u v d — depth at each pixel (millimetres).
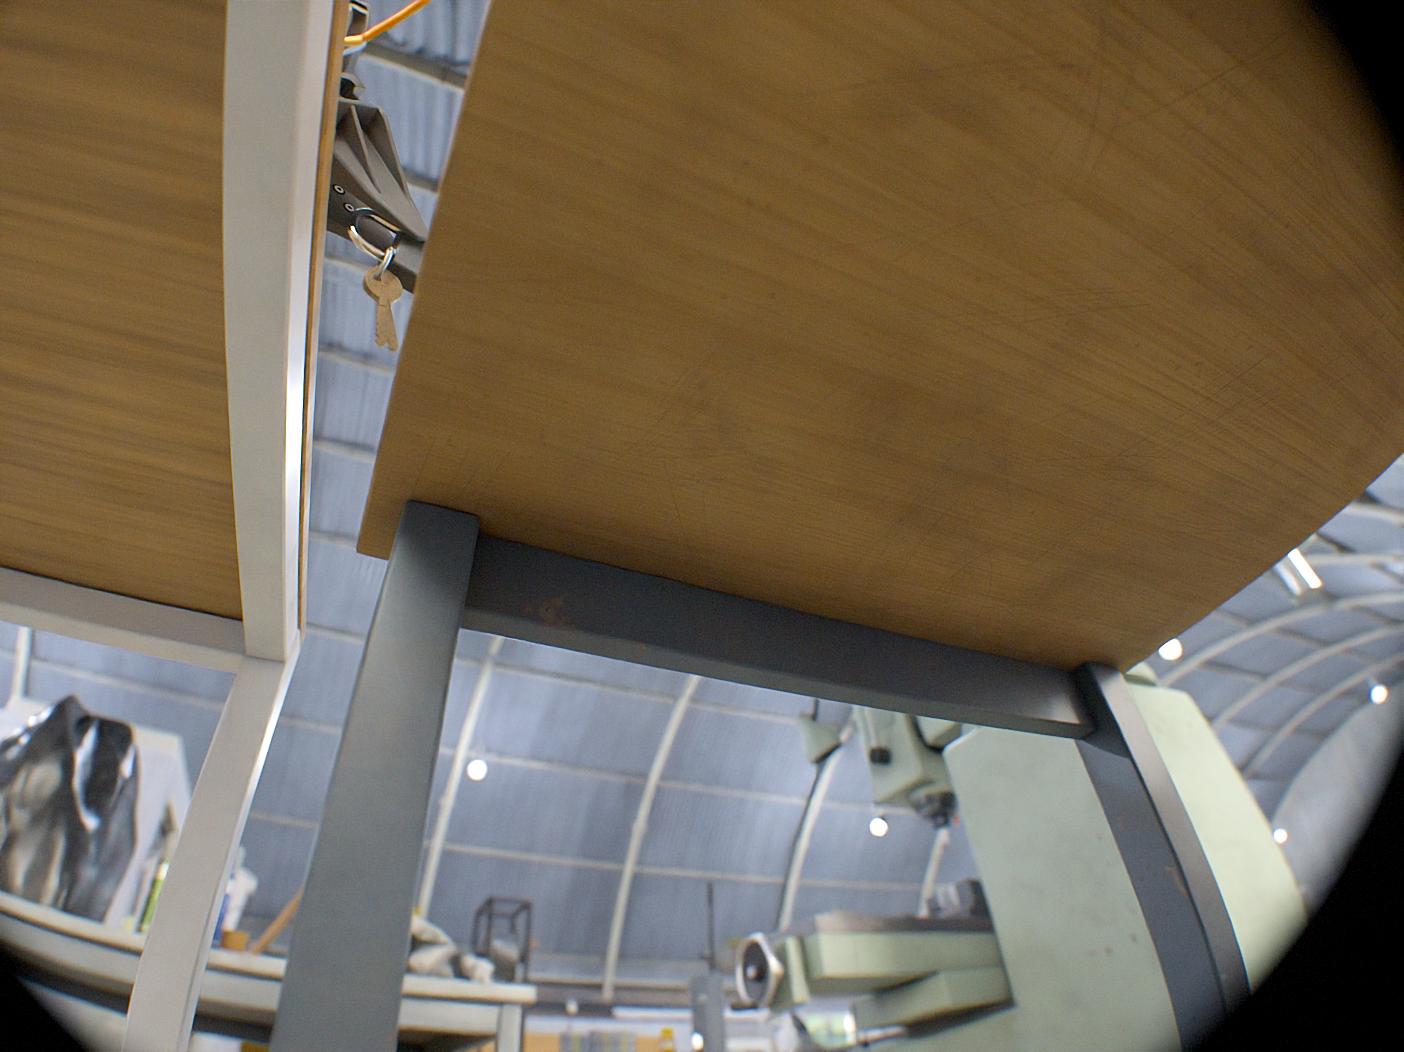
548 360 314
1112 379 329
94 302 337
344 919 227
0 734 3926
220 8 253
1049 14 221
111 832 1275
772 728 9180
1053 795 1286
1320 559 6390
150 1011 331
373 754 272
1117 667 522
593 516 384
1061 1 218
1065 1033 1078
